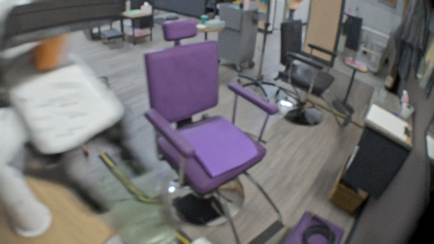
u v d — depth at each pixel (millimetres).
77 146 261
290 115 2321
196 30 1320
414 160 663
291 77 2130
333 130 2119
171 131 1073
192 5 5807
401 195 630
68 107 228
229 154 1210
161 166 1798
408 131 865
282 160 1818
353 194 1227
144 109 2456
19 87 204
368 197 1249
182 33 1280
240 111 2434
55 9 173
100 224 579
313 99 2646
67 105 228
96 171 1726
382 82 3169
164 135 1074
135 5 4871
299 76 2099
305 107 2375
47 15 166
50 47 208
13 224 518
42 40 188
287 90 2812
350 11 4492
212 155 1203
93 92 258
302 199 1462
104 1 220
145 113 1207
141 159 263
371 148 985
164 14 6396
